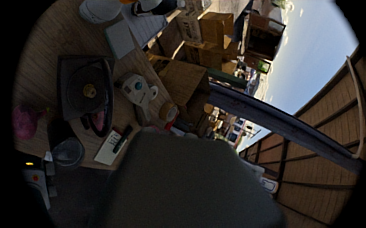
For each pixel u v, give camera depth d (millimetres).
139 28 576
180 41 1685
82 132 283
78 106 175
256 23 3223
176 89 854
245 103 1534
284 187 4295
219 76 1713
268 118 1402
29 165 204
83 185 956
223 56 1988
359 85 1043
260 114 1442
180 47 1756
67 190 725
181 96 826
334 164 1790
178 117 1208
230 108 1487
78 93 167
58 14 97
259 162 9489
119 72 343
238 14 3598
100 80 203
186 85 852
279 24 2622
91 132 317
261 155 9555
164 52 1513
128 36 283
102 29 221
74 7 120
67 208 684
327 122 2609
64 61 123
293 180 3815
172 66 944
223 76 1694
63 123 183
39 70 115
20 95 83
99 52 250
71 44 167
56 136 142
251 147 13925
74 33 159
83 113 196
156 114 629
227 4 2438
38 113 121
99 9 128
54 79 160
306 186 2769
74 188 824
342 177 1282
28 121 91
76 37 169
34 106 124
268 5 4019
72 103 160
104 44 251
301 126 1196
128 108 442
